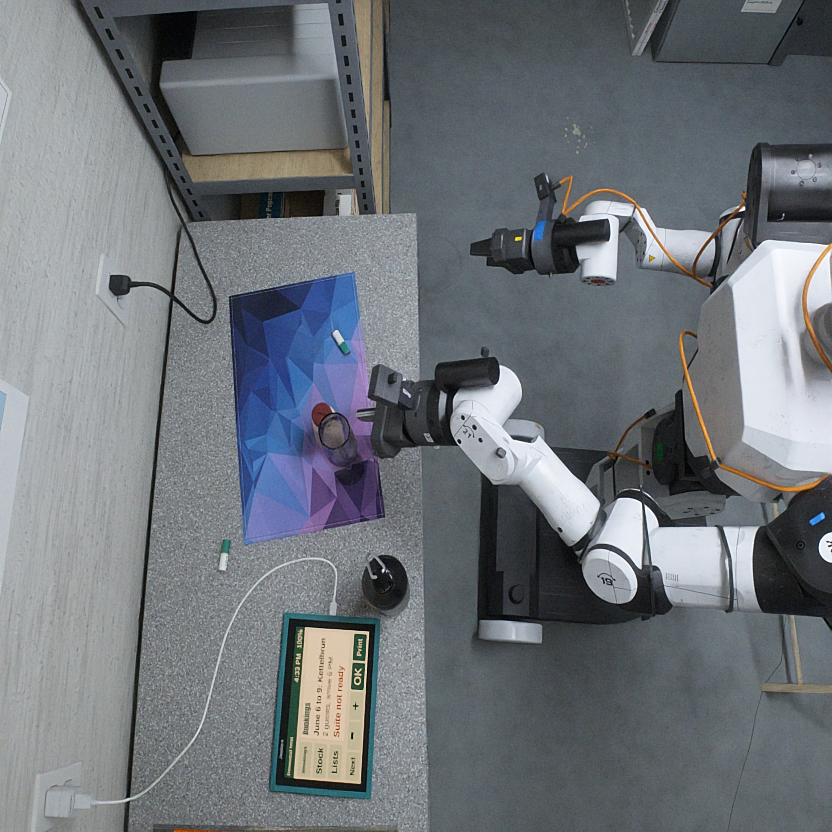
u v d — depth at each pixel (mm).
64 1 904
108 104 1048
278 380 1231
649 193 2392
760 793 1815
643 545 815
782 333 700
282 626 1106
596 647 1941
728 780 1827
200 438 1203
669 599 785
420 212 2376
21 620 792
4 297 772
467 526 2050
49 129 871
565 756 1855
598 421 2143
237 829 1014
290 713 1057
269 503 1164
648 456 1197
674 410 1117
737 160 2434
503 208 2378
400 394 898
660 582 780
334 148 1313
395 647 1095
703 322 846
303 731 1049
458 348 2222
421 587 1122
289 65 1149
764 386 702
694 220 2358
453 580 2003
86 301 977
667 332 2231
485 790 1833
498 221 2362
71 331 932
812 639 1935
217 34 1207
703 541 756
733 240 1034
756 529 723
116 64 1022
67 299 921
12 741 761
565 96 2523
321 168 1312
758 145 792
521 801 1823
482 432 838
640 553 807
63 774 863
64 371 911
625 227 1107
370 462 1184
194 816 1021
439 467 2105
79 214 956
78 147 951
